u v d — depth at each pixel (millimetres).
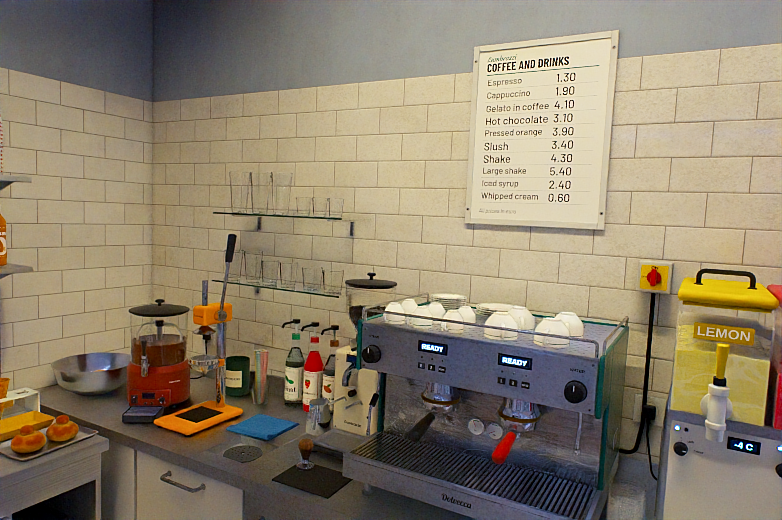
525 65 1814
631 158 1681
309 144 2271
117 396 2306
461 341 1421
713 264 1590
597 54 1704
